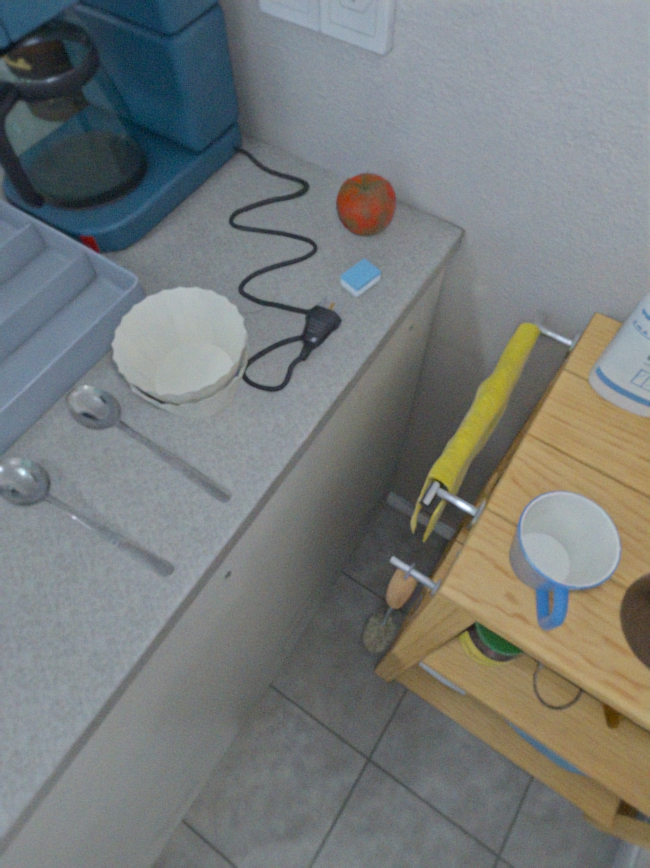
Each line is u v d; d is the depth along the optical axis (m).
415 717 1.208
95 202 0.601
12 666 0.427
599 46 0.433
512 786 1.148
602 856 1.093
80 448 0.512
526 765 1.045
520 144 0.528
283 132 0.685
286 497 0.601
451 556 0.846
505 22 0.457
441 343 0.825
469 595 0.468
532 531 0.484
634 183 0.496
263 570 0.675
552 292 0.639
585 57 0.444
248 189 0.671
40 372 0.497
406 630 0.699
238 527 0.479
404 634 0.709
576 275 0.603
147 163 0.630
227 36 0.586
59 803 0.472
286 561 0.760
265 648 0.963
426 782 1.153
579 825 1.117
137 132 0.660
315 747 1.183
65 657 0.429
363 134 0.620
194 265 0.615
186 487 0.493
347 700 1.225
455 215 0.633
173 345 0.537
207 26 0.554
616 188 0.508
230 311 0.498
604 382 0.537
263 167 0.674
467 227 0.637
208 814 1.130
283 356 0.558
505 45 0.470
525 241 0.607
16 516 0.482
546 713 0.747
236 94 0.639
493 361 0.790
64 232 0.594
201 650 0.615
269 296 0.594
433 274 0.618
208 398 0.468
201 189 0.671
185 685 0.631
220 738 1.033
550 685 0.763
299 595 0.991
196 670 0.640
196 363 0.532
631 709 0.427
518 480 0.515
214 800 1.141
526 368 0.762
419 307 0.686
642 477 0.516
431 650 0.682
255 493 0.490
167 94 0.587
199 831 1.117
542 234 0.588
